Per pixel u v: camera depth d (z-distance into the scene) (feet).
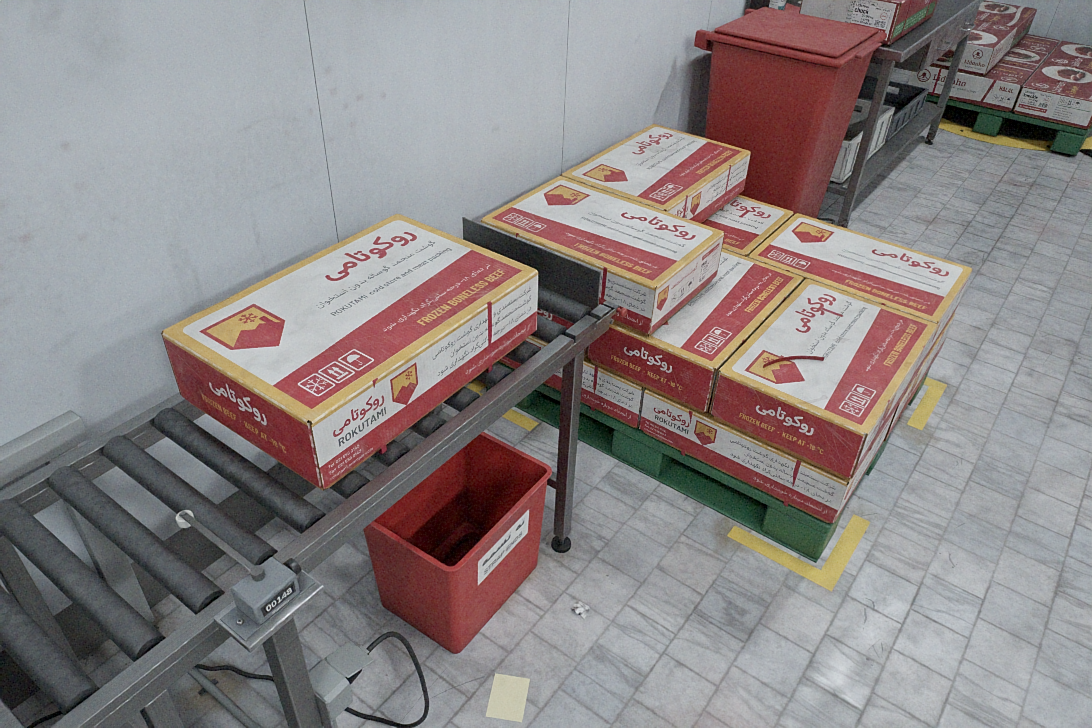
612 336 7.472
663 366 7.269
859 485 8.116
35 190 4.705
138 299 5.518
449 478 7.059
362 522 4.558
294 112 5.957
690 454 7.650
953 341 10.185
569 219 7.826
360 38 6.186
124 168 5.084
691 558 7.315
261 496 4.513
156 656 3.709
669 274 7.063
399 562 6.116
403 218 5.922
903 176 14.174
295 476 7.545
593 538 7.464
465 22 7.040
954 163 14.704
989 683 6.415
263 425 4.484
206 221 5.713
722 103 10.427
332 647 6.486
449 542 7.357
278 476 7.354
